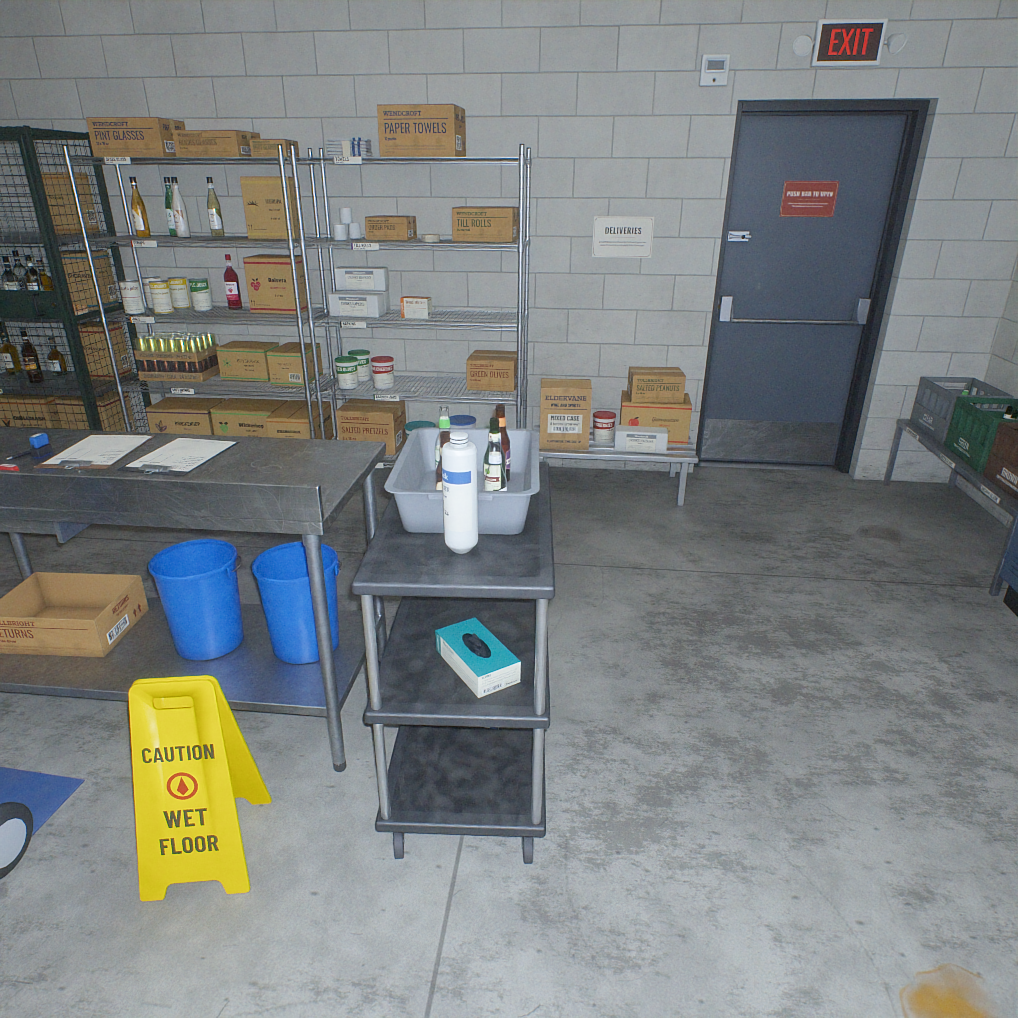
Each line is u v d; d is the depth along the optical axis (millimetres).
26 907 1858
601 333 4349
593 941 1778
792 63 3680
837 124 3952
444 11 3751
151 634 2550
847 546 3714
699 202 3994
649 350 4359
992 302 4042
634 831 2080
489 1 3712
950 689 2667
